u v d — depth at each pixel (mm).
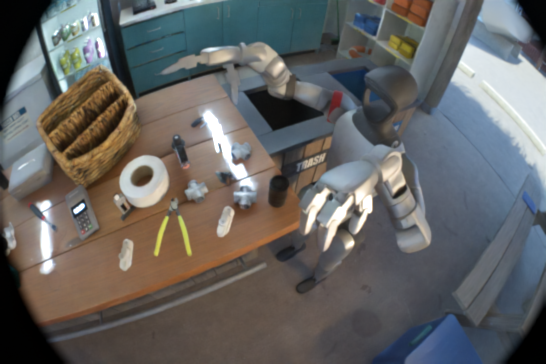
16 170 602
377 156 449
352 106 737
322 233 404
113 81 744
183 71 2416
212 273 1416
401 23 2424
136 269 589
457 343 906
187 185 764
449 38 2098
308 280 1480
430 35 1974
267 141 1008
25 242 532
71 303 478
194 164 813
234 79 553
